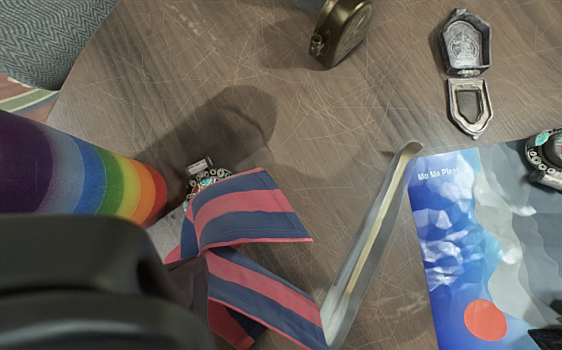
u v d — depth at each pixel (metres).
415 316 0.222
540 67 0.243
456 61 0.242
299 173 0.243
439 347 0.217
